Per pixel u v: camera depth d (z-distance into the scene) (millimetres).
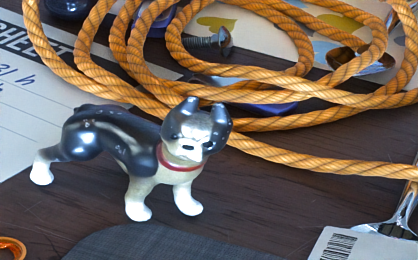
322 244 371
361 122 465
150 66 495
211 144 348
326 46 527
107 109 385
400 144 451
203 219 397
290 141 448
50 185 411
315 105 476
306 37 520
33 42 492
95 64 474
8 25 524
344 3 557
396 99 468
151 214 390
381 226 392
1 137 437
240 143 433
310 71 505
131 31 504
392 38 539
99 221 392
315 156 426
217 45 507
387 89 479
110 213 397
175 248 378
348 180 425
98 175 418
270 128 450
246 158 435
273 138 450
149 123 376
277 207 406
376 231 391
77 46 495
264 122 449
